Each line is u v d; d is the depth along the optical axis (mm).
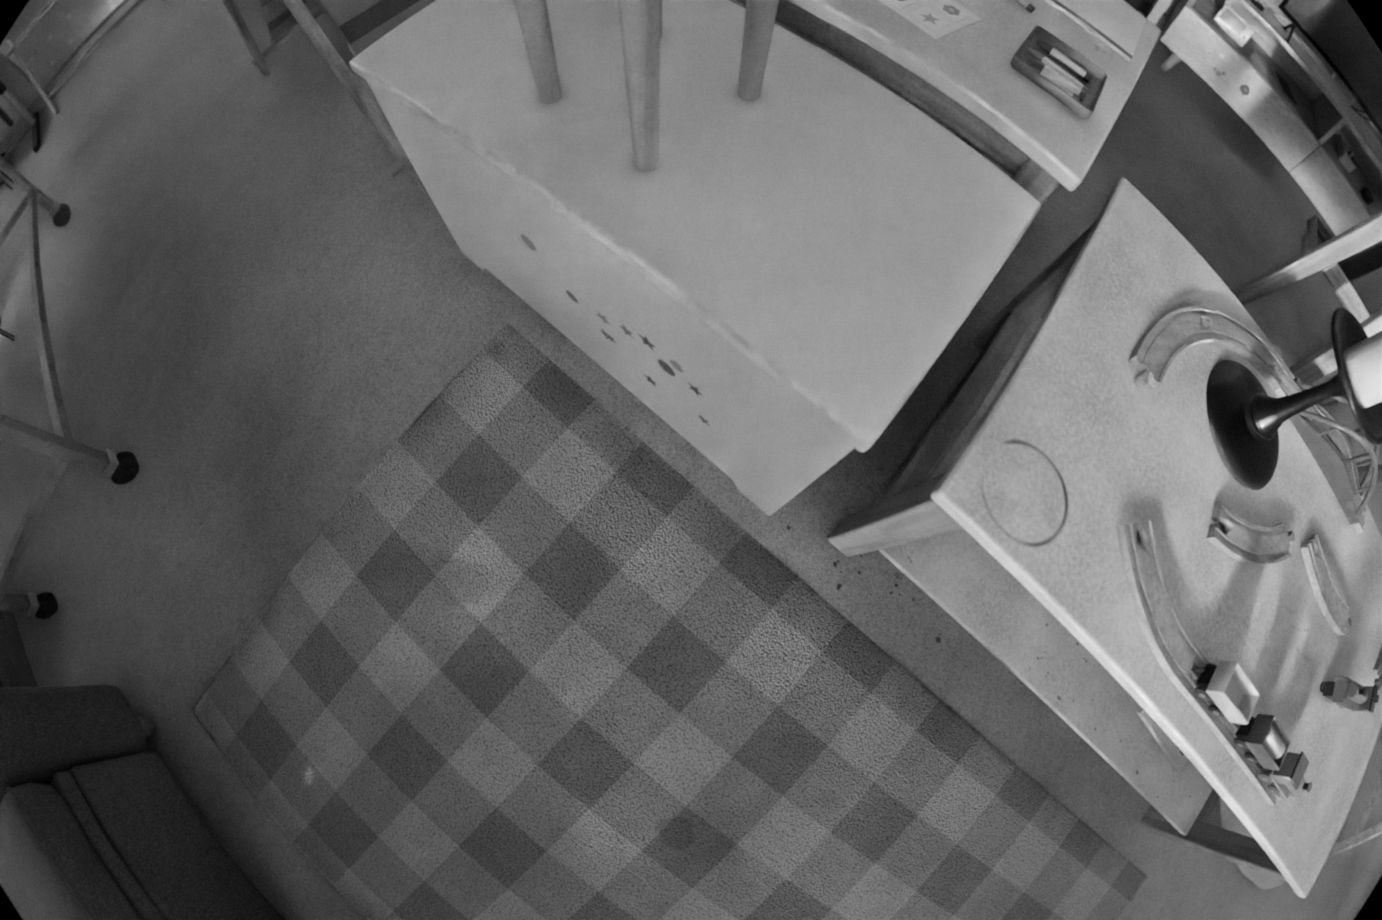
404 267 918
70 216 960
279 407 858
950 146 468
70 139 1058
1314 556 409
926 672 796
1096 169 1035
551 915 697
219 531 806
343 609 788
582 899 706
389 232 934
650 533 830
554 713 770
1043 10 505
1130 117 1098
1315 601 410
